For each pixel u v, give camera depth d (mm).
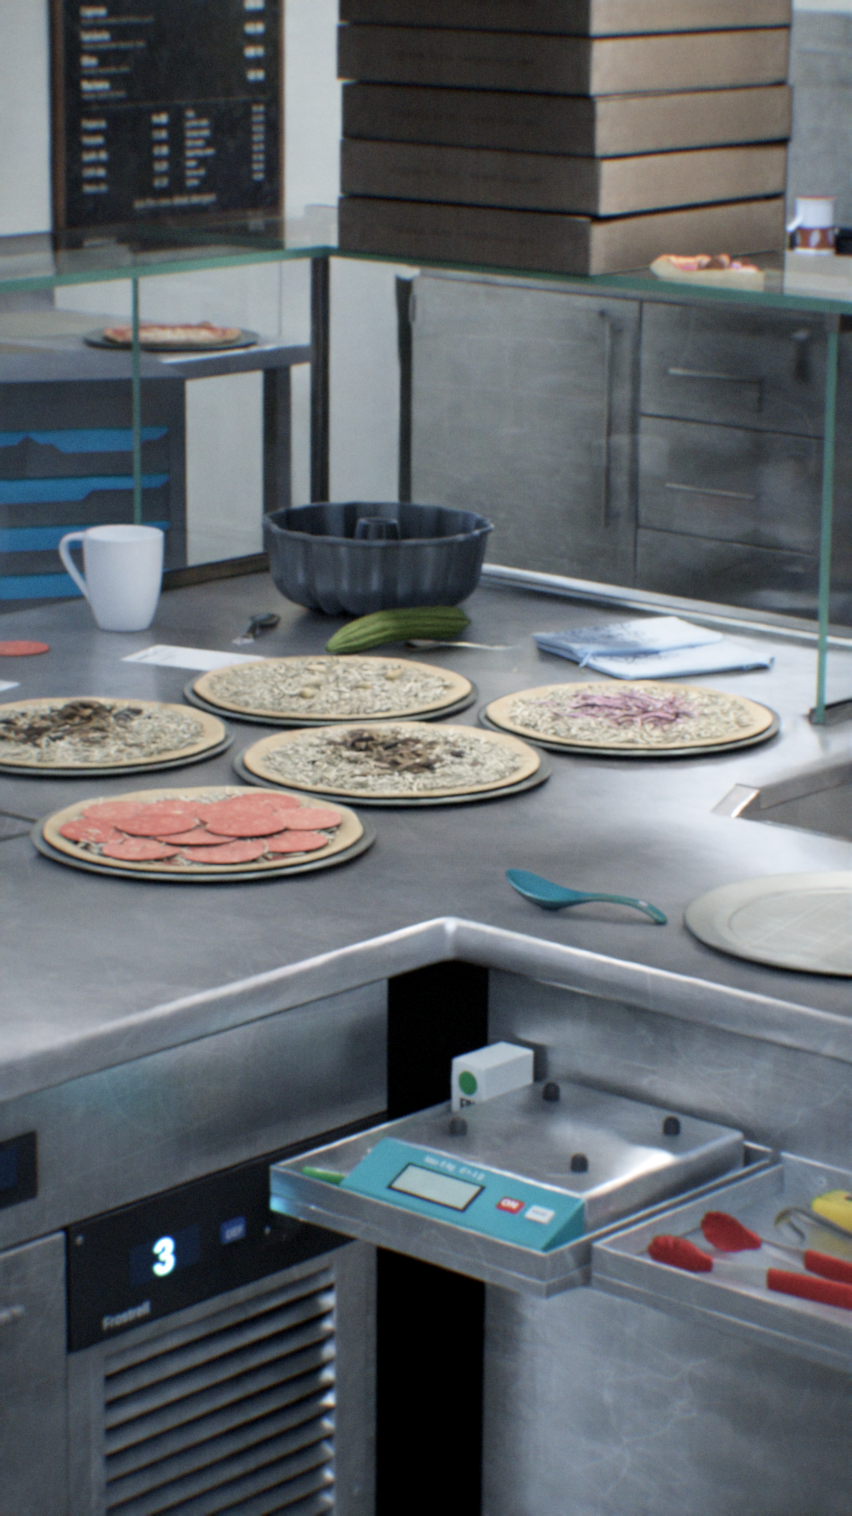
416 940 3061
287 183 7832
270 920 3076
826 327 3668
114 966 2950
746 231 4019
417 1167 2875
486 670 3987
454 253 3928
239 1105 2969
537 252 3858
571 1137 2918
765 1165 2936
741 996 2903
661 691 3830
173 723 3695
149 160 7502
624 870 3232
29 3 7219
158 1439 2988
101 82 7370
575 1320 3104
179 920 3074
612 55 3796
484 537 4255
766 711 3754
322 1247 3071
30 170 7292
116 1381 2937
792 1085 2915
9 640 4112
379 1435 4326
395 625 4077
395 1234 2840
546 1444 3150
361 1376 3150
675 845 3313
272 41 7706
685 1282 2710
